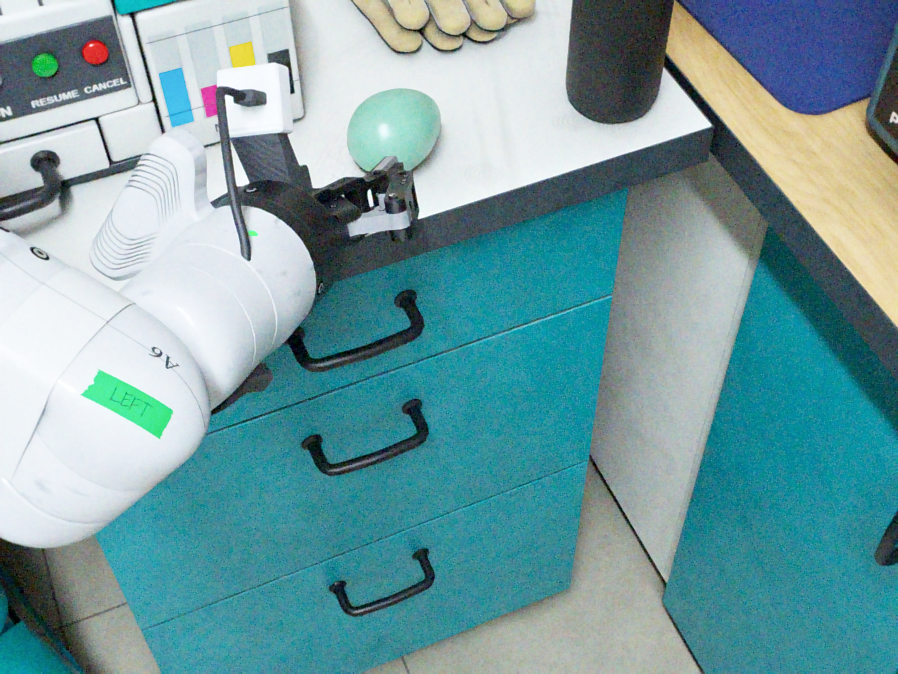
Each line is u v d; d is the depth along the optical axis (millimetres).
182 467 1040
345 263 868
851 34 981
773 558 1210
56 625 1647
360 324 994
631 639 1627
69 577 1691
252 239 593
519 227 984
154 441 455
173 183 605
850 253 843
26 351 441
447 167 898
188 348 535
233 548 1169
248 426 1035
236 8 830
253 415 1026
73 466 454
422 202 876
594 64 880
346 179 711
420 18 957
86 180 886
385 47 983
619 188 932
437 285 997
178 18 817
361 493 1189
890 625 1039
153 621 1208
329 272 650
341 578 1301
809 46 973
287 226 619
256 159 662
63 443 450
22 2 778
